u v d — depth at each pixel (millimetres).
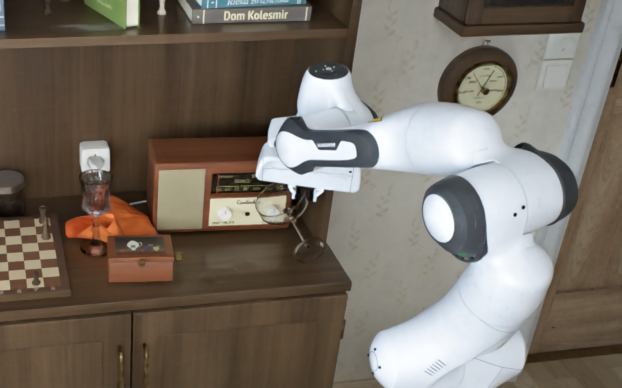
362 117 1582
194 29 1766
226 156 2006
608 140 2592
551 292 2837
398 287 2577
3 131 2084
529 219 1239
